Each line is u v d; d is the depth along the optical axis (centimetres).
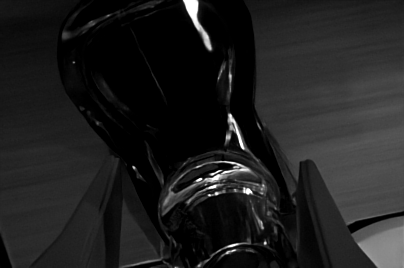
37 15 17.9
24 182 20.4
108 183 15.0
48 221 21.3
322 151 21.6
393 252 98.2
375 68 20.4
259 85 20.0
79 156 20.3
